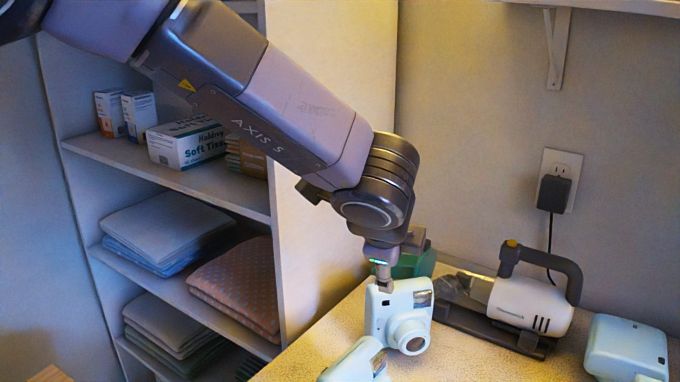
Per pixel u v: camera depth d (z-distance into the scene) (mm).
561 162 781
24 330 1225
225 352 1345
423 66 876
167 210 1277
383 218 336
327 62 714
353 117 315
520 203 859
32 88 1099
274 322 901
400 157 336
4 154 1080
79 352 1396
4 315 1166
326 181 326
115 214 1256
